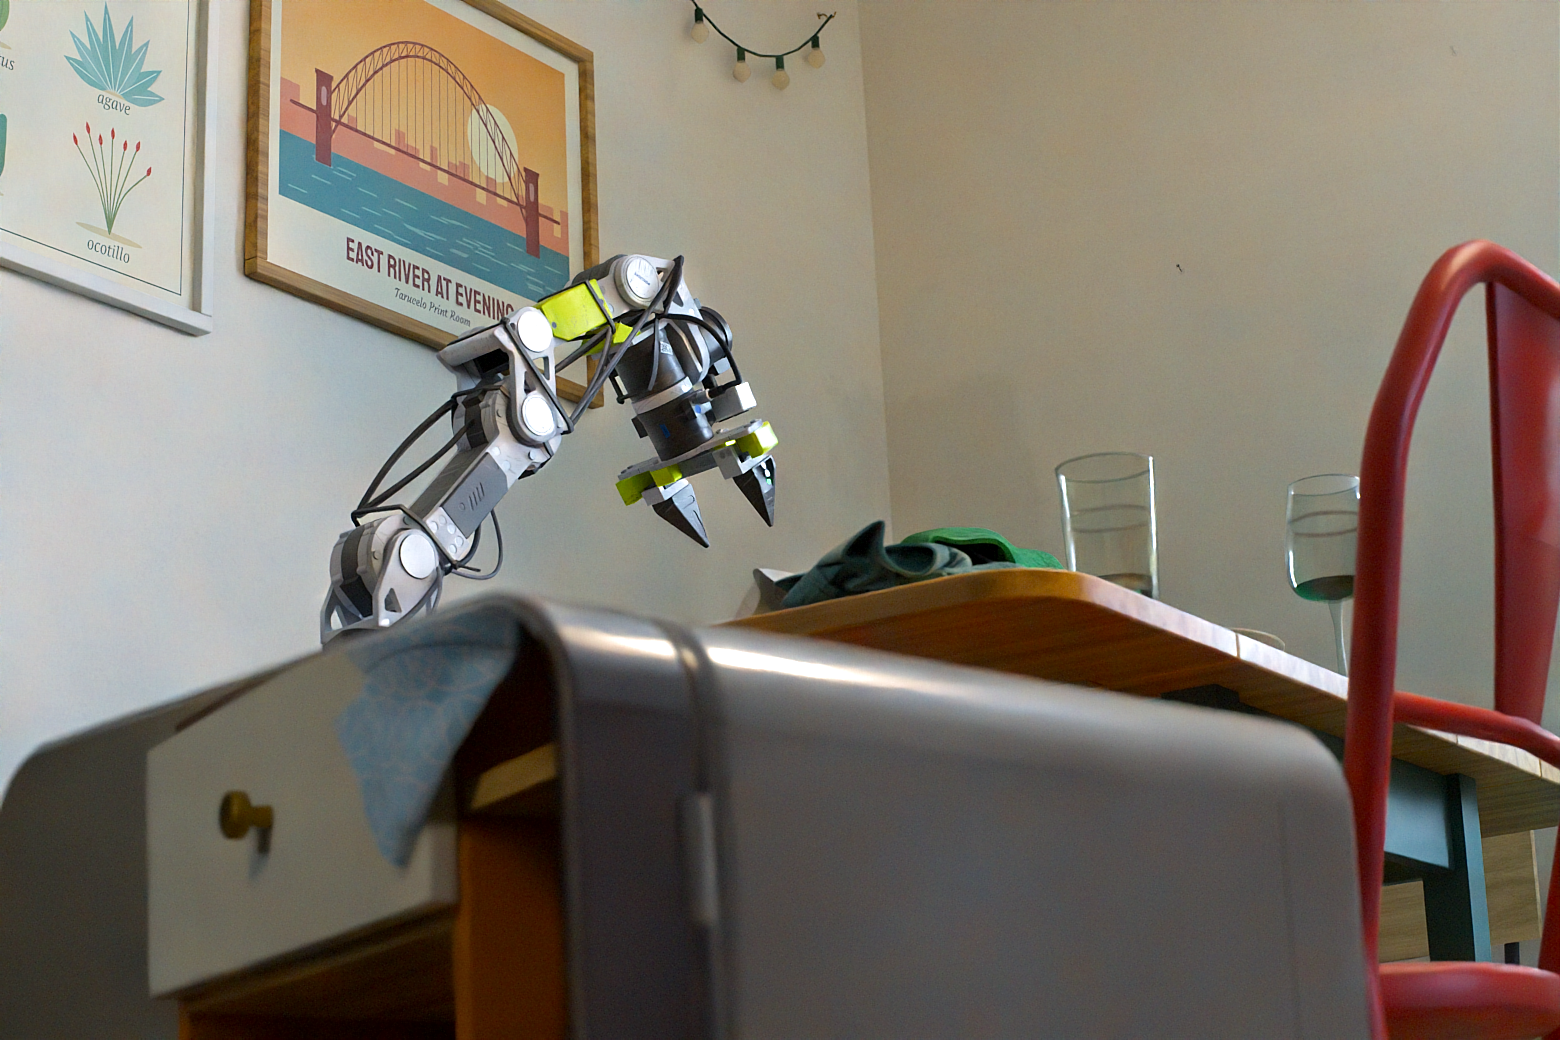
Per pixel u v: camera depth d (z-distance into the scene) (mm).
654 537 3786
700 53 4117
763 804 908
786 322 4175
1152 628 2016
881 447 4339
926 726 970
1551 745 1819
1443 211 3933
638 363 2634
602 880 855
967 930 959
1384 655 1655
